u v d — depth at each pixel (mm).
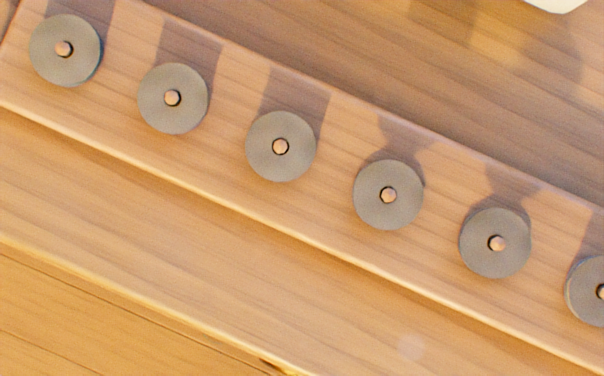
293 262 617
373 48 617
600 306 591
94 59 591
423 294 604
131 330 1377
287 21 617
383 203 591
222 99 603
